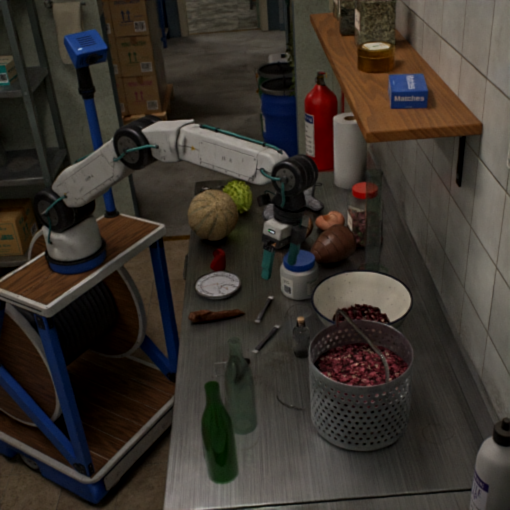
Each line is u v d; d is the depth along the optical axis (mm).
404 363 1354
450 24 1385
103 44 1962
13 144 3511
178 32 7861
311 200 2180
